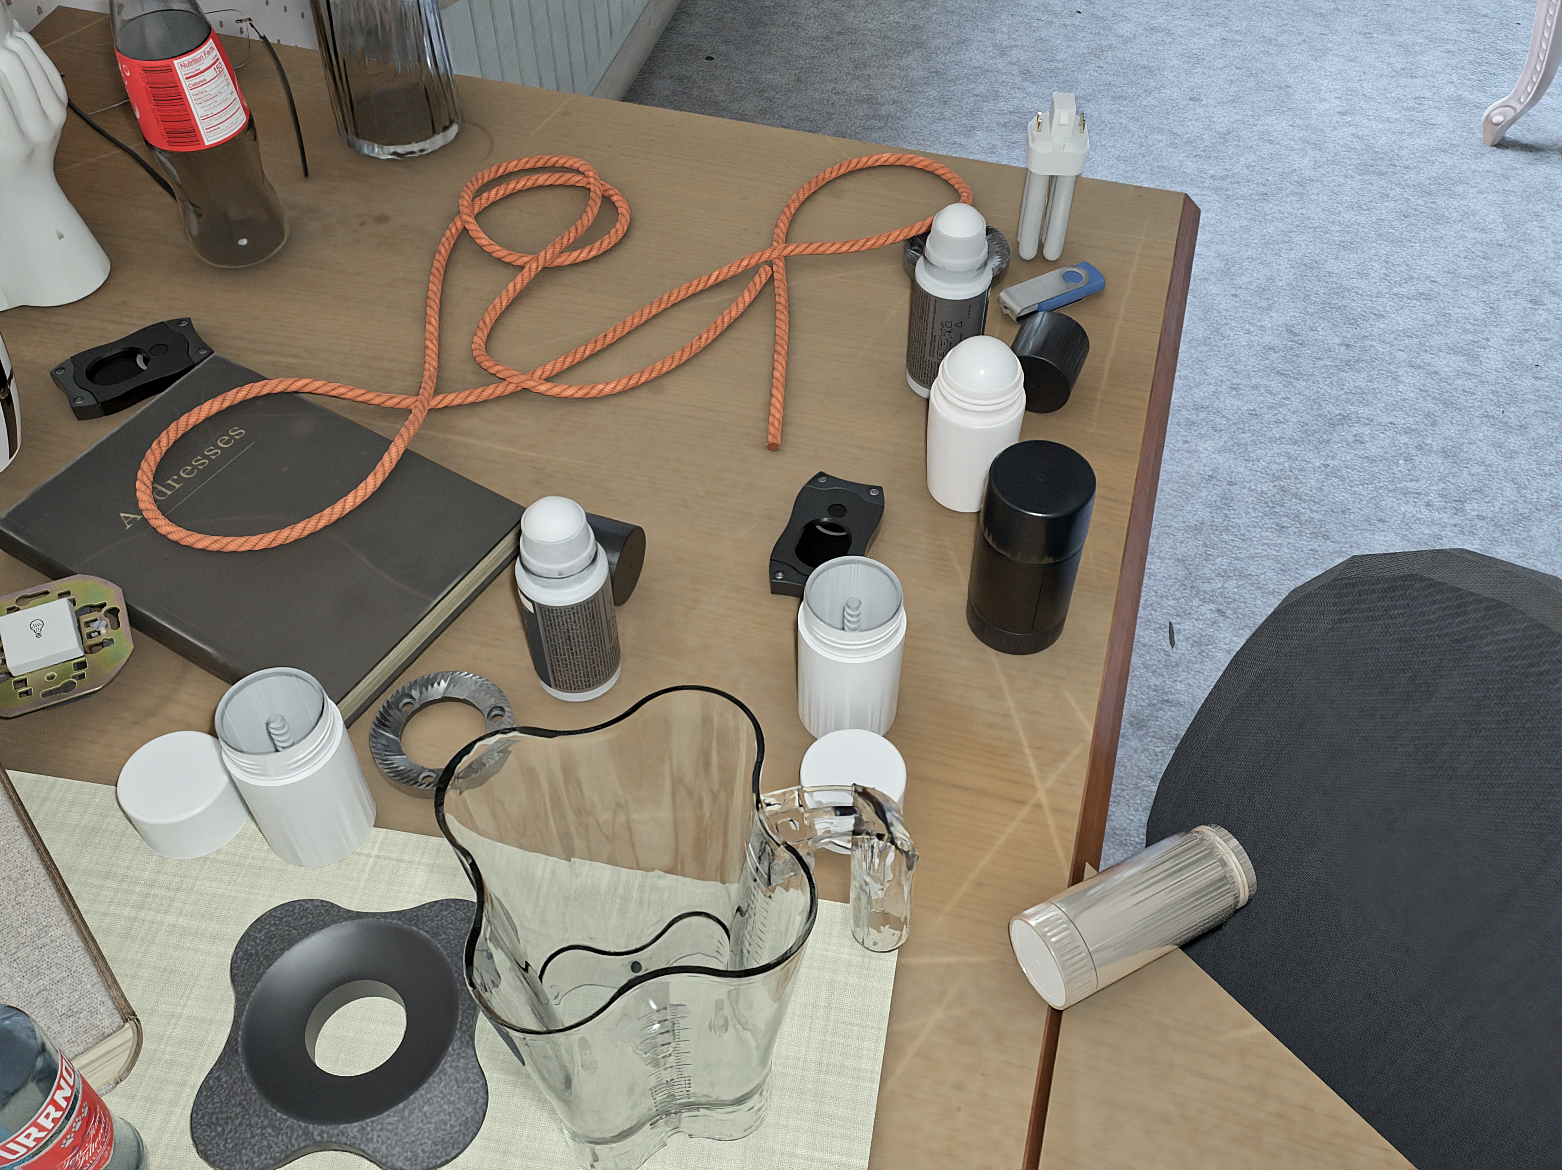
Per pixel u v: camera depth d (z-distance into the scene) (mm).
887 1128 574
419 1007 582
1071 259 907
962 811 662
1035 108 2266
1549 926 567
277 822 609
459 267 897
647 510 775
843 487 771
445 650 716
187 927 620
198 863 639
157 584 712
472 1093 558
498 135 983
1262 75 2324
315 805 604
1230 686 666
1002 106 2269
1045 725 692
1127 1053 594
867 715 665
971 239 748
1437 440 1825
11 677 676
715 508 776
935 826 658
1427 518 1744
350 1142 544
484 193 931
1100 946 583
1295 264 2036
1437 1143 640
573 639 657
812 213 934
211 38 803
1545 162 2184
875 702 659
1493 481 1782
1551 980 572
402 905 627
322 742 590
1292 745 641
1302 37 2392
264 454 767
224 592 710
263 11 1351
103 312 868
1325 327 1955
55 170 952
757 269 899
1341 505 1756
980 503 769
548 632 654
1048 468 658
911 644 721
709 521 770
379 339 856
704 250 910
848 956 614
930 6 2446
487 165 962
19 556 738
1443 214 2106
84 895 629
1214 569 1693
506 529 736
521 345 854
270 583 713
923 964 616
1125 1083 586
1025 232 887
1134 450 805
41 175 830
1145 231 924
